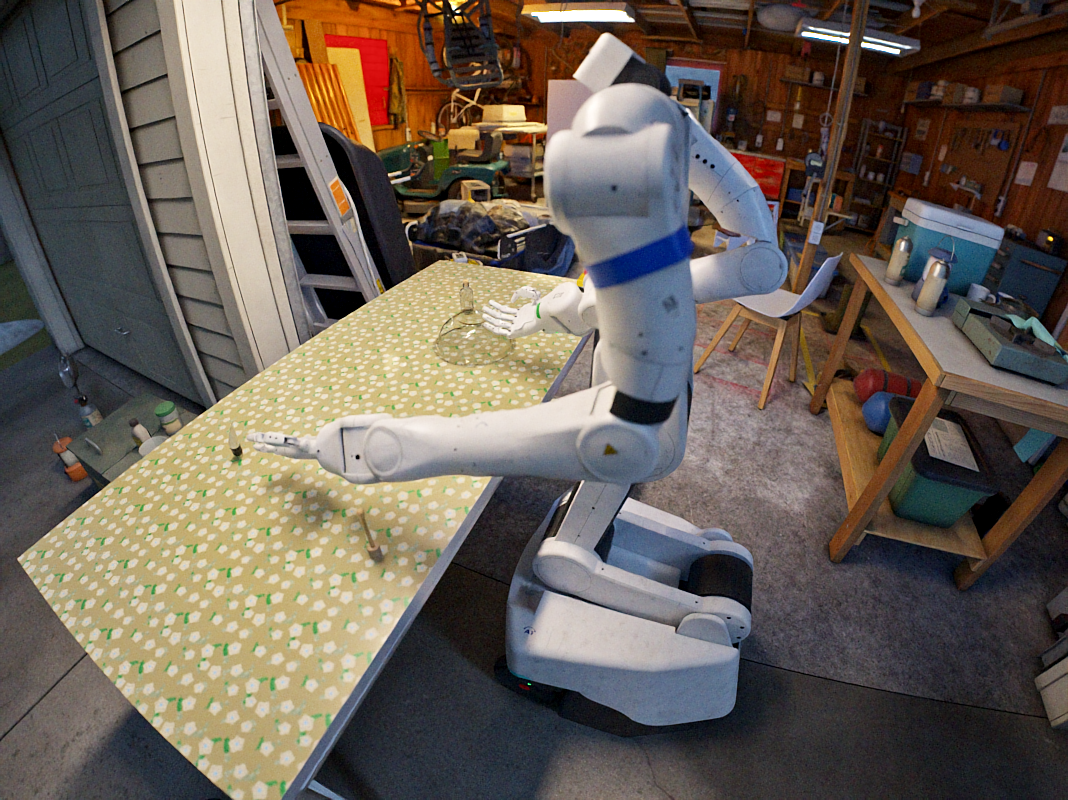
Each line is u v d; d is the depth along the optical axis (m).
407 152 5.093
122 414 1.387
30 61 1.263
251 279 1.158
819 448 1.969
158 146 0.993
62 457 1.493
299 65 3.846
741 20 4.686
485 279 1.583
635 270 0.361
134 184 1.069
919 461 1.224
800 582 1.380
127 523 0.632
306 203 1.931
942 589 1.290
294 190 1.837
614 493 0.811
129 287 1.802
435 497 0.751
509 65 6.178
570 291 0.859
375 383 1.028
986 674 1.002
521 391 1.019
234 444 0.773
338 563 0.627
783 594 1.346
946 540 1.250
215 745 0.386
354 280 1.914
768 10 3.762
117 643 0.459
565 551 0.916
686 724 0.948
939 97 3.833
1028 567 1.308
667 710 0.902
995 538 1.159
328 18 4.043
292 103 1.218
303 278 1.960
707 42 5.950
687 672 0.844
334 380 1.033
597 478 0.481
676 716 0.917
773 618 1.275
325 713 0.444
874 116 5.484
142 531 0.624
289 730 0.419
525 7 4.322
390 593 0.594
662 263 0.354
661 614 0.916
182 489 0.714
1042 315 2.381
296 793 0.380
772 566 1.443
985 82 3.152
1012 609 1.172
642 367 0.403
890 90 5.183
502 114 5.504
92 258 1.854
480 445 0.520
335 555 0.638
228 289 1.120
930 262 1.285
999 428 2.099
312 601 0.569
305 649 0.509
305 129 1.298
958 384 0.931
